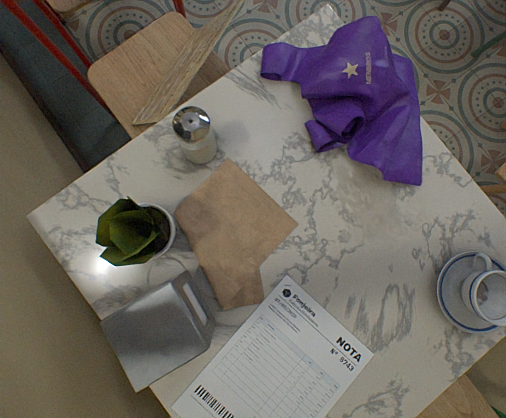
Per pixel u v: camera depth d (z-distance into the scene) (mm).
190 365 528
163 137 565
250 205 559
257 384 530
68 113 1306
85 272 535
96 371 546
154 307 395
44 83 1313
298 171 572
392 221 571
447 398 823
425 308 558
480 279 500
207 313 500
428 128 593
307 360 538
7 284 490
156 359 389
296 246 558
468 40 1434
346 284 556
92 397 499
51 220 541
